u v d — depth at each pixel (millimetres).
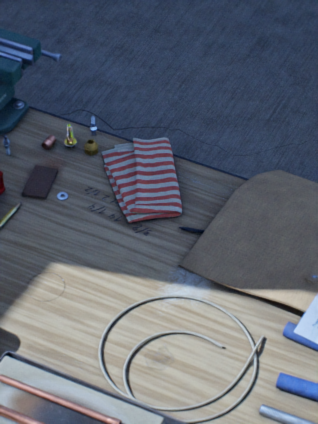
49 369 1622
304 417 1592
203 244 1793
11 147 1953
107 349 1672
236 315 1711
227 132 3057
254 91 3164
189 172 1909
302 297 1689
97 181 1897
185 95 3156
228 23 3362
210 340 1676
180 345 1675
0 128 1964
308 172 2955
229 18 3378
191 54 3271
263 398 1613
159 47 3293
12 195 1878
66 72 3225
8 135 1973
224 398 1614
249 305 1723
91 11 3407
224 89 3170
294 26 3350
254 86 3177
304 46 3289
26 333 1692
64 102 3142
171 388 1626
